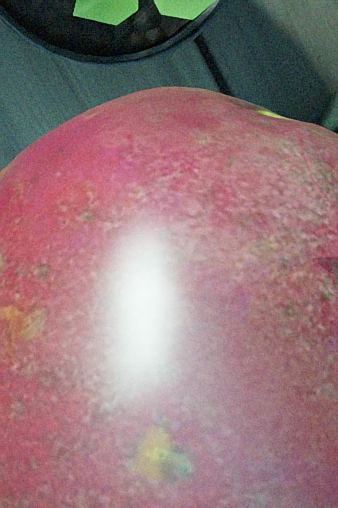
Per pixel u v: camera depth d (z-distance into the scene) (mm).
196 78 422
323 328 106
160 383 102
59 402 104
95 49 342
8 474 105
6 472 106
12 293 110
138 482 101
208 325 104
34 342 107
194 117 116
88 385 104
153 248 107
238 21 422
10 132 407
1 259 113
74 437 103
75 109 412
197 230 107
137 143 113
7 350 108
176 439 101
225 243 107
